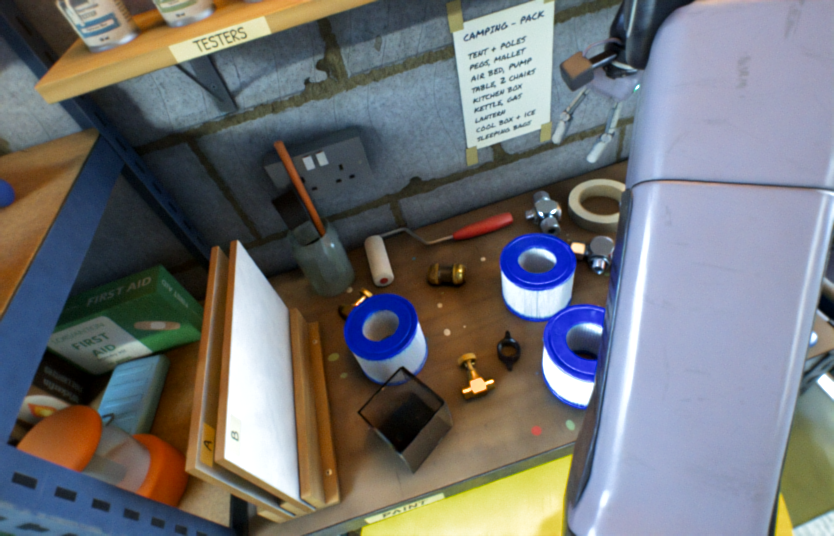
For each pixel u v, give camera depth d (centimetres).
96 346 67.7
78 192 45.3
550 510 56.6
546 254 62.8
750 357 14.5
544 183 83.0
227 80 55.9
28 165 50.6
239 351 45.0
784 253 13.8
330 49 56.4
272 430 46.6
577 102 50.1
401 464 53.4
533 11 59.3
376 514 51.0
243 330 47.7
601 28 63.8
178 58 38.5
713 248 14.6
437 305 68.7
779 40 13.3
